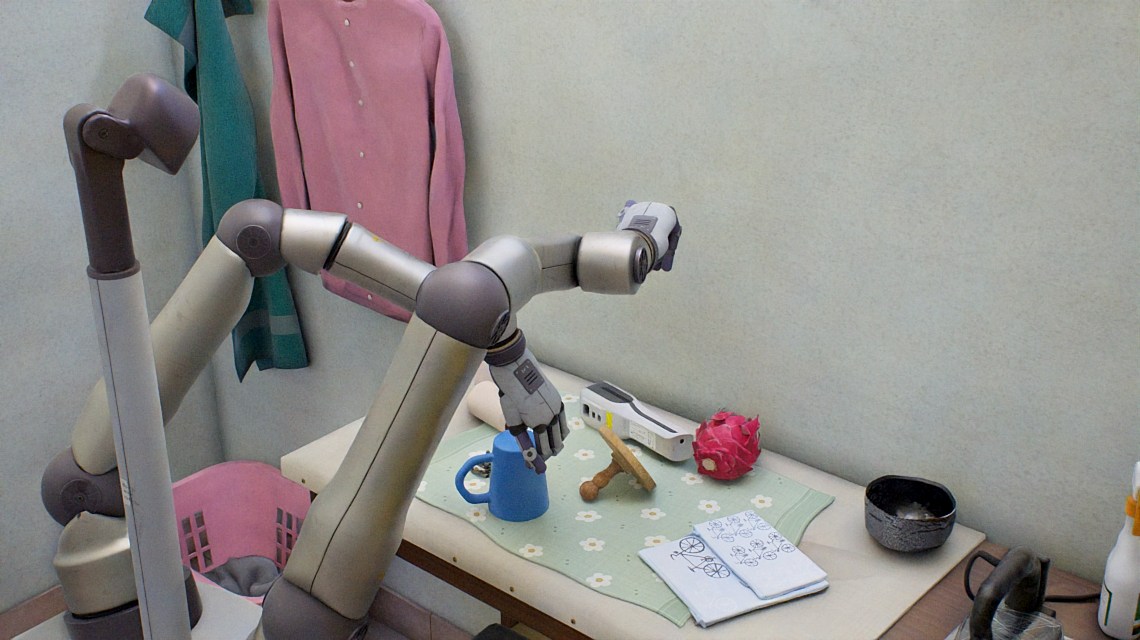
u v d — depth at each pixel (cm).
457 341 141.6
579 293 239.1
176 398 174.1
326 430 303.9
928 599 186.8
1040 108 175.4
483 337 142.4
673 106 212.8
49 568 307.8
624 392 223.8
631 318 233.0
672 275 223.9
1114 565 177.2
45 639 176.4
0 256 279.0
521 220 242.8
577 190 231.7
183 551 311.5
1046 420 188.7
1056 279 181.3
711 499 206.8
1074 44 170.2
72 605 174.7
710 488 209.6
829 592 186.3
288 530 313.0
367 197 258.1
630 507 204.9
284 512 312.7
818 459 216.4
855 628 179.4
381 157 252.8
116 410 150.2
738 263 214.3
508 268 146.7
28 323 287.6
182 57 293.8
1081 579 191.0
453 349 141.7
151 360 149.9
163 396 172.5
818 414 213.6
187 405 323.9
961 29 178.8
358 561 144.8
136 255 302.5
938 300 193.5
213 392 328.7
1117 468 184.4
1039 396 188.2
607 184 226.8
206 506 314.3
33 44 272.5
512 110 235.6
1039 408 188.8
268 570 299.9
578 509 204.5
